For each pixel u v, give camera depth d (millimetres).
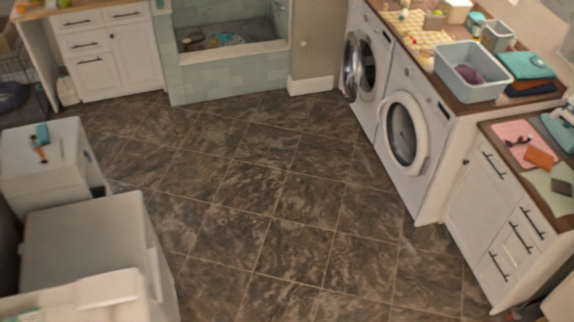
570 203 1877
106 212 1813
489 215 2314
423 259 2716
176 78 3355
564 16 1860
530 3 2440
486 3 2814
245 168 3143
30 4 2788
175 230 2780
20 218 1856
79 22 2926
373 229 2850
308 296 2528
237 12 3835
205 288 2531
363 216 2914
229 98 3633
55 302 707
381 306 2503
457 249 2771
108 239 1728
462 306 2514
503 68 2161
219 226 2816
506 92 2221
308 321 2429
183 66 3294
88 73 3282
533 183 1945
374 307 2497
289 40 3375
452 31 2613
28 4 2785
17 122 3347
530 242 2013
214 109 3538
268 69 3555
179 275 2576
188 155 3202
